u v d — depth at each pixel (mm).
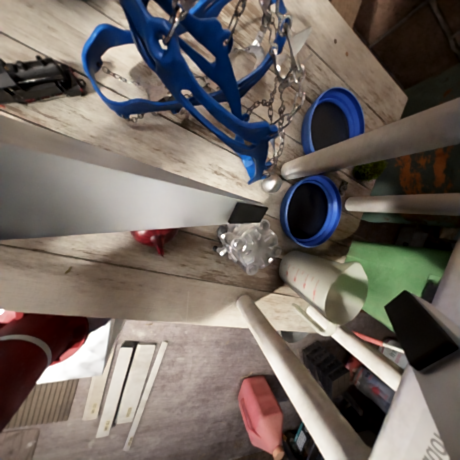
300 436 1676
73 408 1038
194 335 1243
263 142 149
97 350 472
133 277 299
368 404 2400
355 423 2336
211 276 353
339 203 405
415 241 1969
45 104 225
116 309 299
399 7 641
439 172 433
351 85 393
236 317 392
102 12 230
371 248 805
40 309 261
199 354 1286
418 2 615
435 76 487
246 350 1442
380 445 114
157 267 312
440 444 94
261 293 405
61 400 1001
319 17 337
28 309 256
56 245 255
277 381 1646
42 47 216
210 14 224
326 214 431
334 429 157
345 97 369
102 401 1092
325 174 412
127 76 250
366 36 753
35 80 194
